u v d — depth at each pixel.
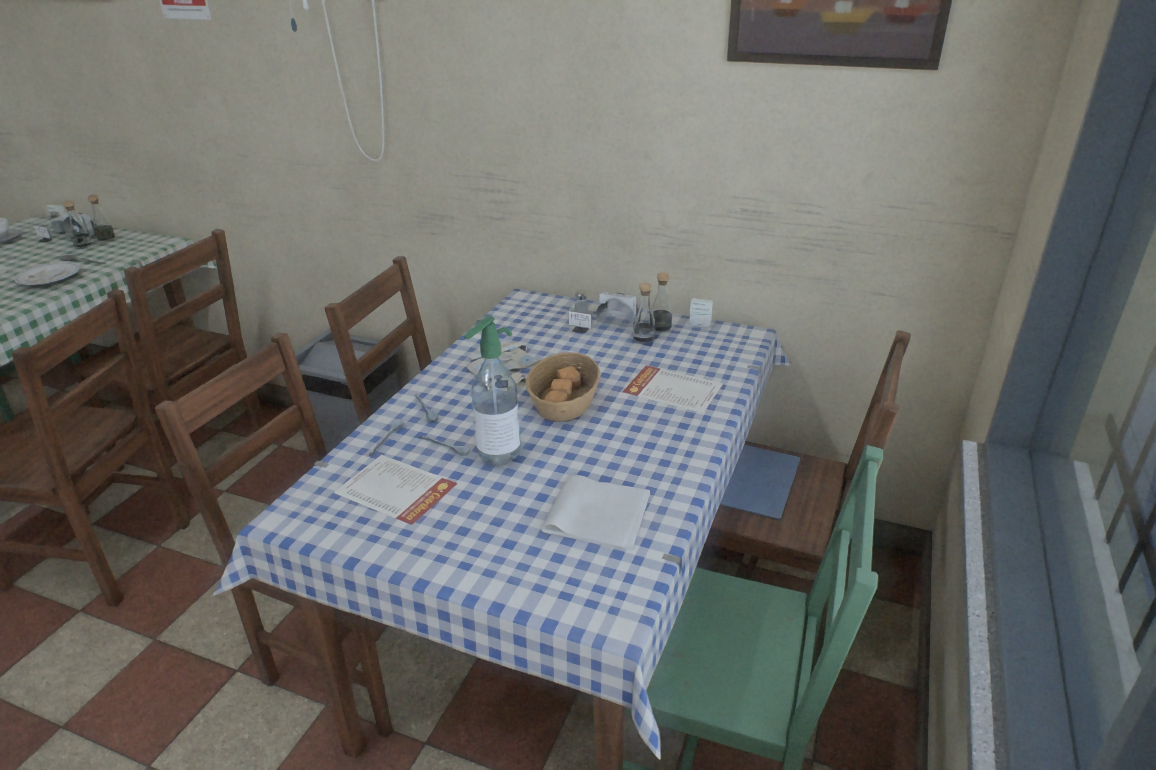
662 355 2.094
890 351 1.925
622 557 1.447
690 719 1.500
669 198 2.234
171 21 2.586
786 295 2.242
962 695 1.548
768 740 1.456
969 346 2.117
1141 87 1.364
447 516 1.555
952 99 1.852
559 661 1.325
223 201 2.887
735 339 2.163
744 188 2.139
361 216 2.680
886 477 2.405
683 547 1.469
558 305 2.371
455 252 2.605
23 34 2.860
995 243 1.968
